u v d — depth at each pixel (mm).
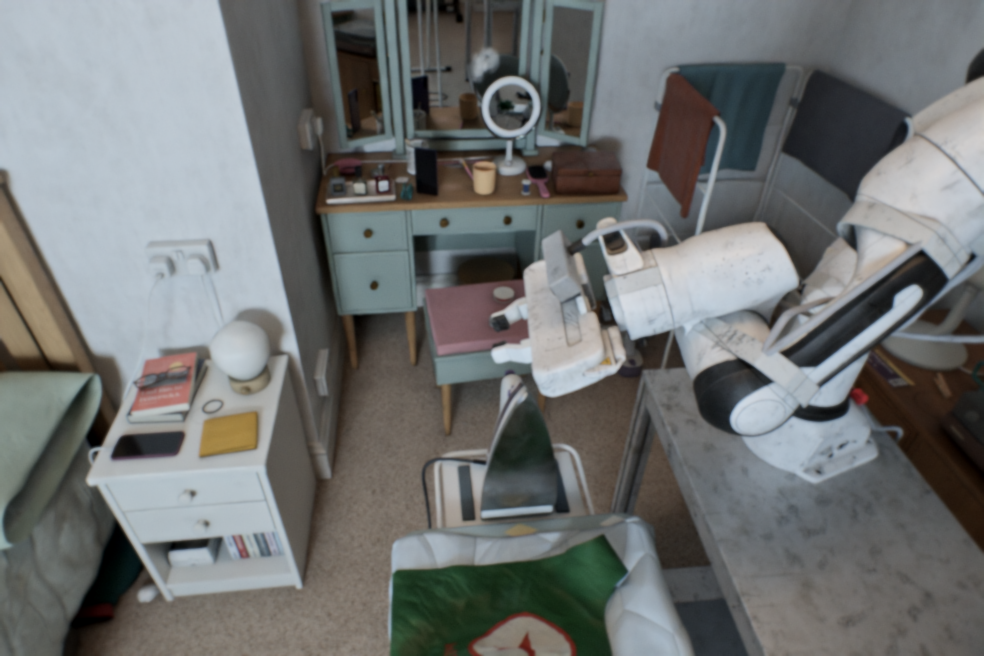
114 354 1705
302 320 1858
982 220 548
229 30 1276
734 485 1003
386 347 2640
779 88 2428
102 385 1732
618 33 2236
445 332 1994
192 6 1209
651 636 830
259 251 1556
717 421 623
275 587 1791
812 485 1004
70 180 1394
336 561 1858
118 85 1282
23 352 1596
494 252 2755
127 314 1629
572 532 954
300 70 2063
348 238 2124
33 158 1355
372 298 2289
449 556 921
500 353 673
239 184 1442
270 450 1522
